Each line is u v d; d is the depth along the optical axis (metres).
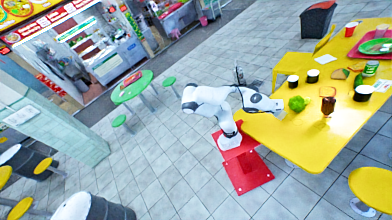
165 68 4.734
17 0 3.572
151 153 2.733
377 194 1.097
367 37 1.574
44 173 3.367
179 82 3.900
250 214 1.647
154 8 5.503
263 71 2.986
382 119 1.767
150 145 2.869
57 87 4.563
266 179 1.786
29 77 6.974
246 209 1.687
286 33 3.496
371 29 1.628
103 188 2.640
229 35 4.519
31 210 2.495
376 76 1.294
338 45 1.656
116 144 3.271
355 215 1.387
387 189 1.098
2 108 2.098
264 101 0.945
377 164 1.545
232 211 1.724
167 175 2.328
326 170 1.647
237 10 5.529
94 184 2.778
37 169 2.931
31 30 4.008
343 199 1.470
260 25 4.191
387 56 1.366
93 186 2.757
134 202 2.251
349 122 1.145
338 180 1.565
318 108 1.296
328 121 1.201
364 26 1.689
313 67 1.593
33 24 3.987
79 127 2.791
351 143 1.721
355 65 1.413
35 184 3.442
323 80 1.450
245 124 1.465
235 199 1.787
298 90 1.483
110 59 5.178
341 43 1.658
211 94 0.990
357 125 1.115
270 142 1.265
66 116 2.692
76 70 5.986
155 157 2.640
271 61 3.084
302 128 1.240
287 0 4.503
